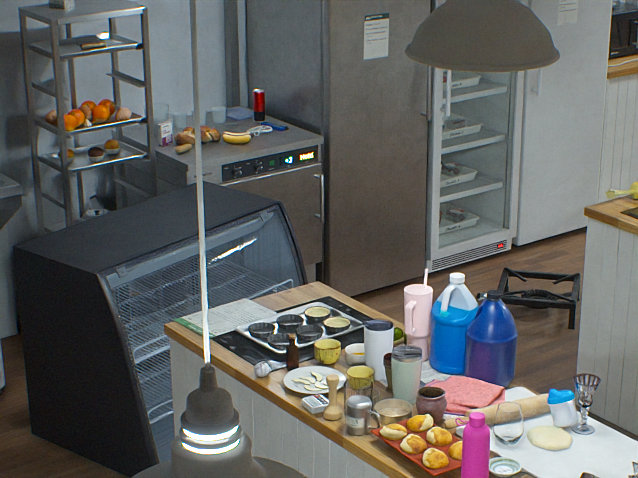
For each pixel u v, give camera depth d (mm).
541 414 4110
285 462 4308
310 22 6676
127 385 5393
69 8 6084
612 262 5822
